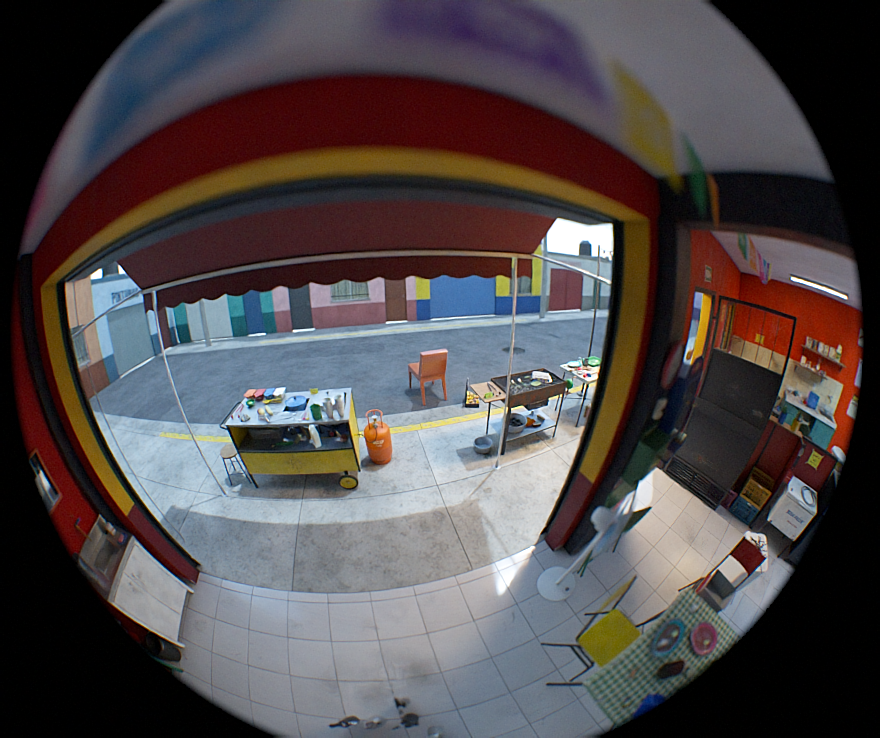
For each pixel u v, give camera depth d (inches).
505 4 5.94
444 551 61.15
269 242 50.85
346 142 16.83
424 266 70.45
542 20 3.96
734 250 47.09
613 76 10.52
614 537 30.29
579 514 49.61
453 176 25.49
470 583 48.80
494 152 20.63
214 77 7.06
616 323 43.03
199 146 11.62
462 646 28.00
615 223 37.51
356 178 24.71
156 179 10.34
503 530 67.75
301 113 14.53
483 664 21.55
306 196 27.49
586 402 146.18
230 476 77.60
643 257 32.73
